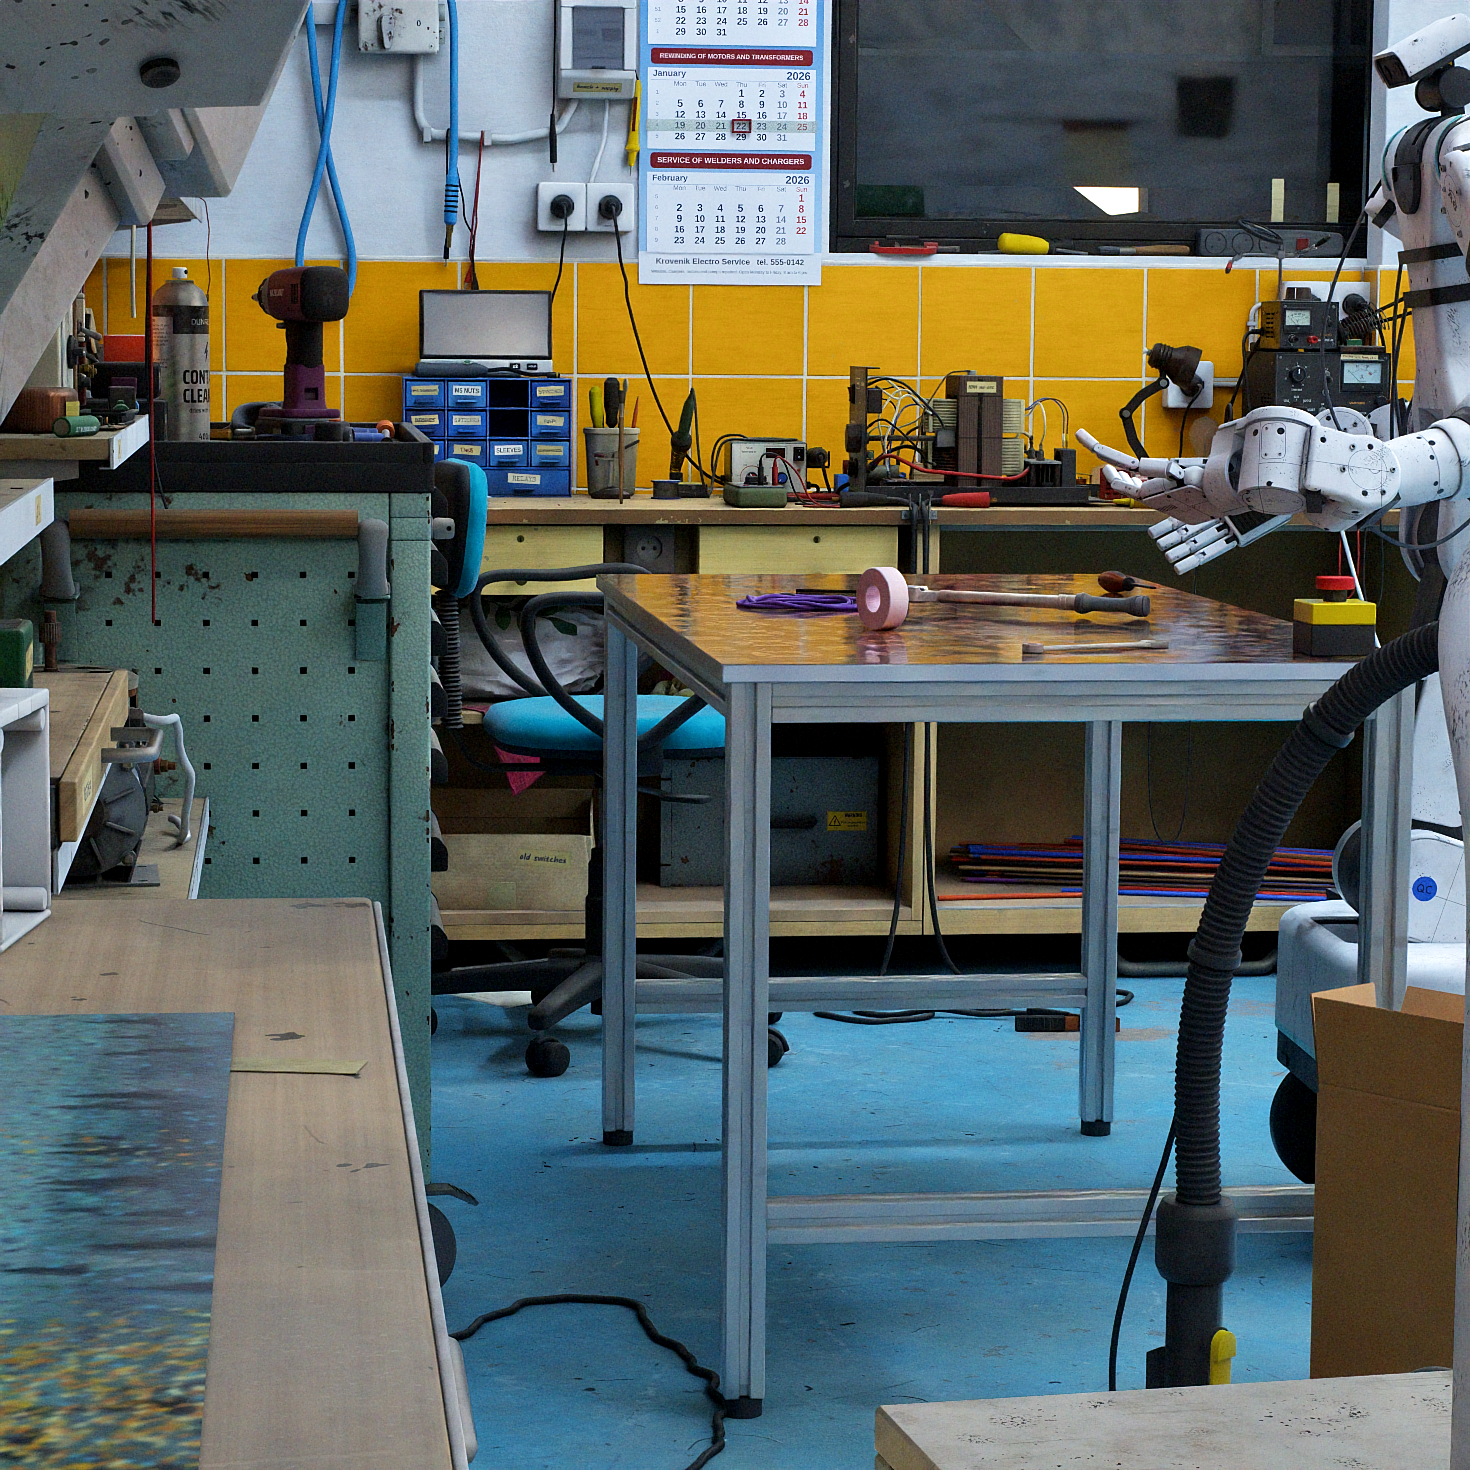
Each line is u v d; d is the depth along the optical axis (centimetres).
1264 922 629.7
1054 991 506.0
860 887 645.3
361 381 657.5
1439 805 443.0
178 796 402.7
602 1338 404.9
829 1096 533.1
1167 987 623.5
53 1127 101.0
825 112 662.5
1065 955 654.5
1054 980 504.9
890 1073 549.8
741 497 611.8
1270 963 634.8
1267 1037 580.2
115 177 70.7
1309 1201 380.7
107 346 494.2
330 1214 92.1
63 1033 114.3
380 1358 79.3
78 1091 105.8
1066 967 642.2
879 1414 122.3
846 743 665.5
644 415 664.0
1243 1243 449.4
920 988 502.6
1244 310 674.5
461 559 542.3
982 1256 442.0
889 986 502.0
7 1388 76.3
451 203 651.8
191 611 400.6
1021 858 653.5
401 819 404.4
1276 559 674.4
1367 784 379.2
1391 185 450.7
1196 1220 255.4
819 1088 538.6
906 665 368.1
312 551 401.4
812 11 658.9
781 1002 500.3
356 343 656.7
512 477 643.2
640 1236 450.4
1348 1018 360.9
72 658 399.1
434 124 654.8
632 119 656.4
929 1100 530.9
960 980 503.2
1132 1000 611.2
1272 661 373.8
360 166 654.1
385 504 400.5
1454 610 105.0
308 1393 76.7
